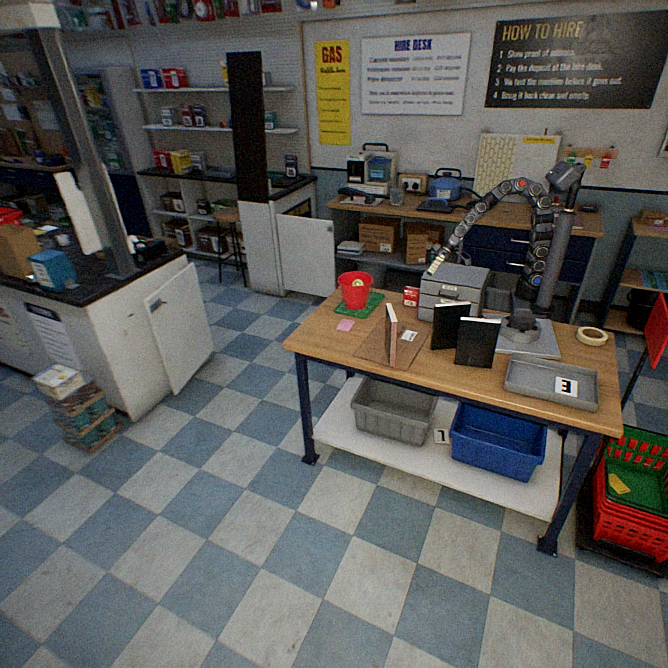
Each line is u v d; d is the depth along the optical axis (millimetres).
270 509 2069
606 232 3109
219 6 3370
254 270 3878
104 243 2240
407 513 2023
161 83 4005
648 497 1875
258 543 1927
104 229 2181
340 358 1770
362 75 3285
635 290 3142
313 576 1796
